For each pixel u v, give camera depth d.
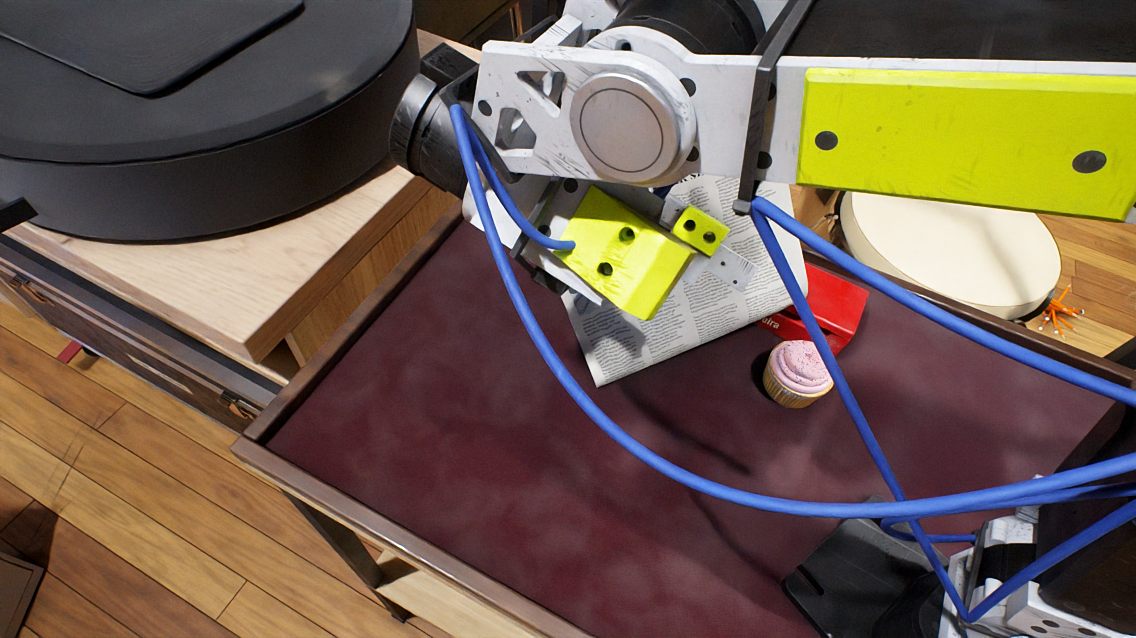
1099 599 0.260
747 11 0.211
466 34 1.159
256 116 0.592
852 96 0.163
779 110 0.182
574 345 0.590
